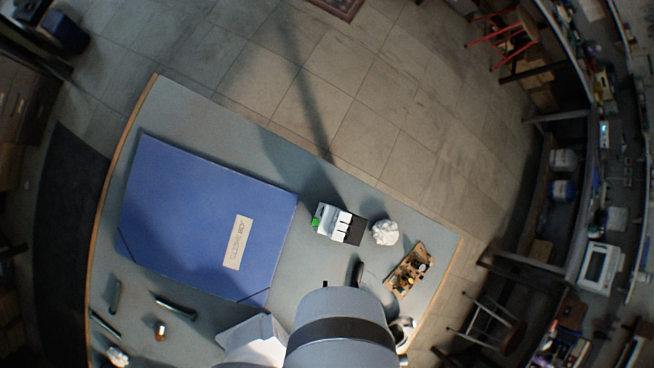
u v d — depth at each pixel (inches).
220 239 14.80
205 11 37.68
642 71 28.35
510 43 60.81
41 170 24.92
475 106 61.52
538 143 75.94
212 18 38.43
